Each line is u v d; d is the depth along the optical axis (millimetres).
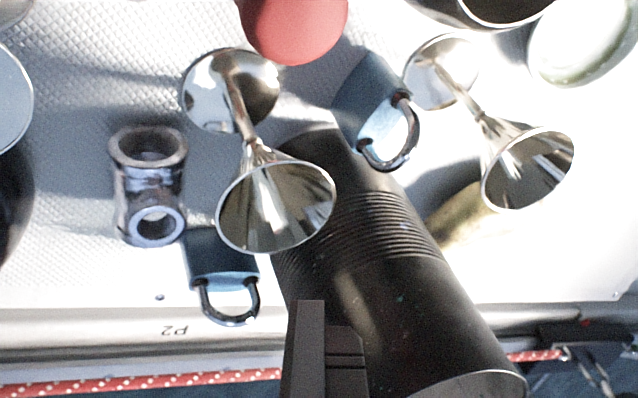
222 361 535
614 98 493
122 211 359
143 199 341
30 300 428
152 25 330
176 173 349
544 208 559
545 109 474
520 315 707
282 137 406
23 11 298
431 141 456
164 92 358
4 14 278
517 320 711
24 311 471
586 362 759
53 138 353
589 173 547
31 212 347
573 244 615
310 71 382
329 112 407
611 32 431
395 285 307
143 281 451
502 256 587
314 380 91
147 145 369
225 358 534
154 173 337
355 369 102
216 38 347
